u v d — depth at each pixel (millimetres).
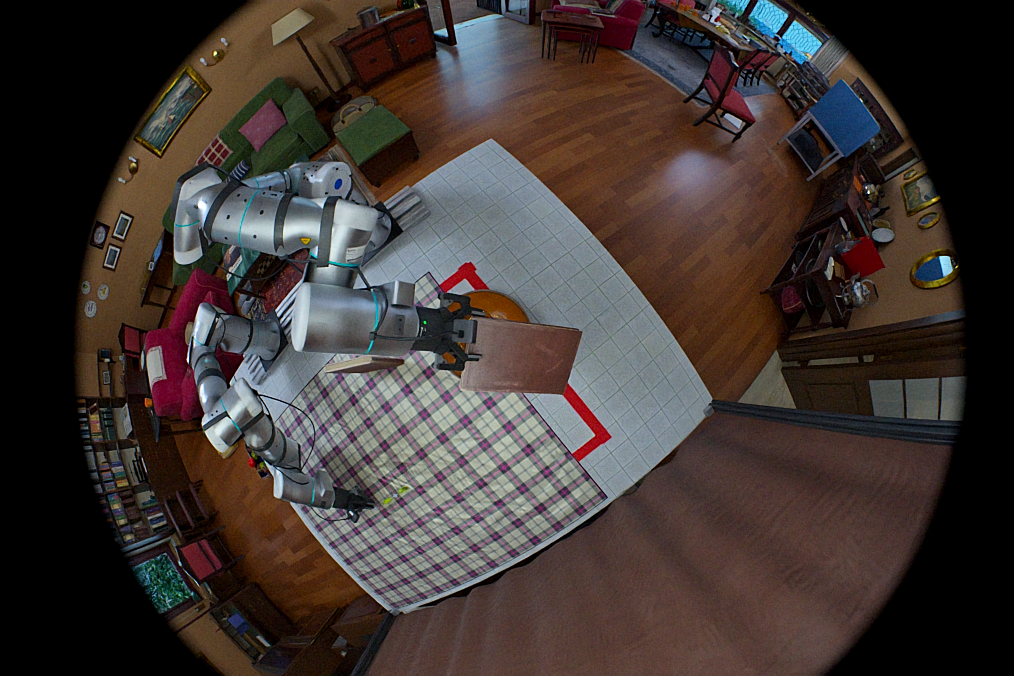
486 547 937
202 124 744
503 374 681
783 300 1669
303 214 348
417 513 944
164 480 1179
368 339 418
